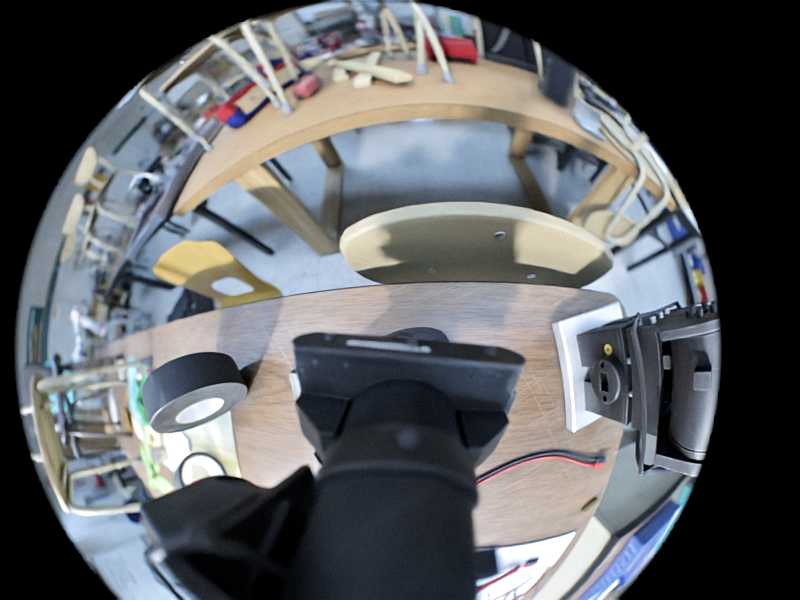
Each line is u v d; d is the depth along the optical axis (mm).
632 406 68
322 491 56
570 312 158
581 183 614
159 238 1900
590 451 140
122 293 2036
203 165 388
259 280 543
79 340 697
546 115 126
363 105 234
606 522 141
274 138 288
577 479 141
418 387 89
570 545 120
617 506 155
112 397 649
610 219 271
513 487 168
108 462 1482
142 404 337
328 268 1047
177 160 379
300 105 285
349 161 1052
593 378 113
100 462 1268
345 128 280
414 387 89
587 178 582
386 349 87
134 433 463
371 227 171
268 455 247
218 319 279
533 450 165
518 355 83
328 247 955
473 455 76
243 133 341
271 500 54
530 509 157
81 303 1186
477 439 79
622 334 79
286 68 242
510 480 170
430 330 173
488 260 210
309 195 1112
